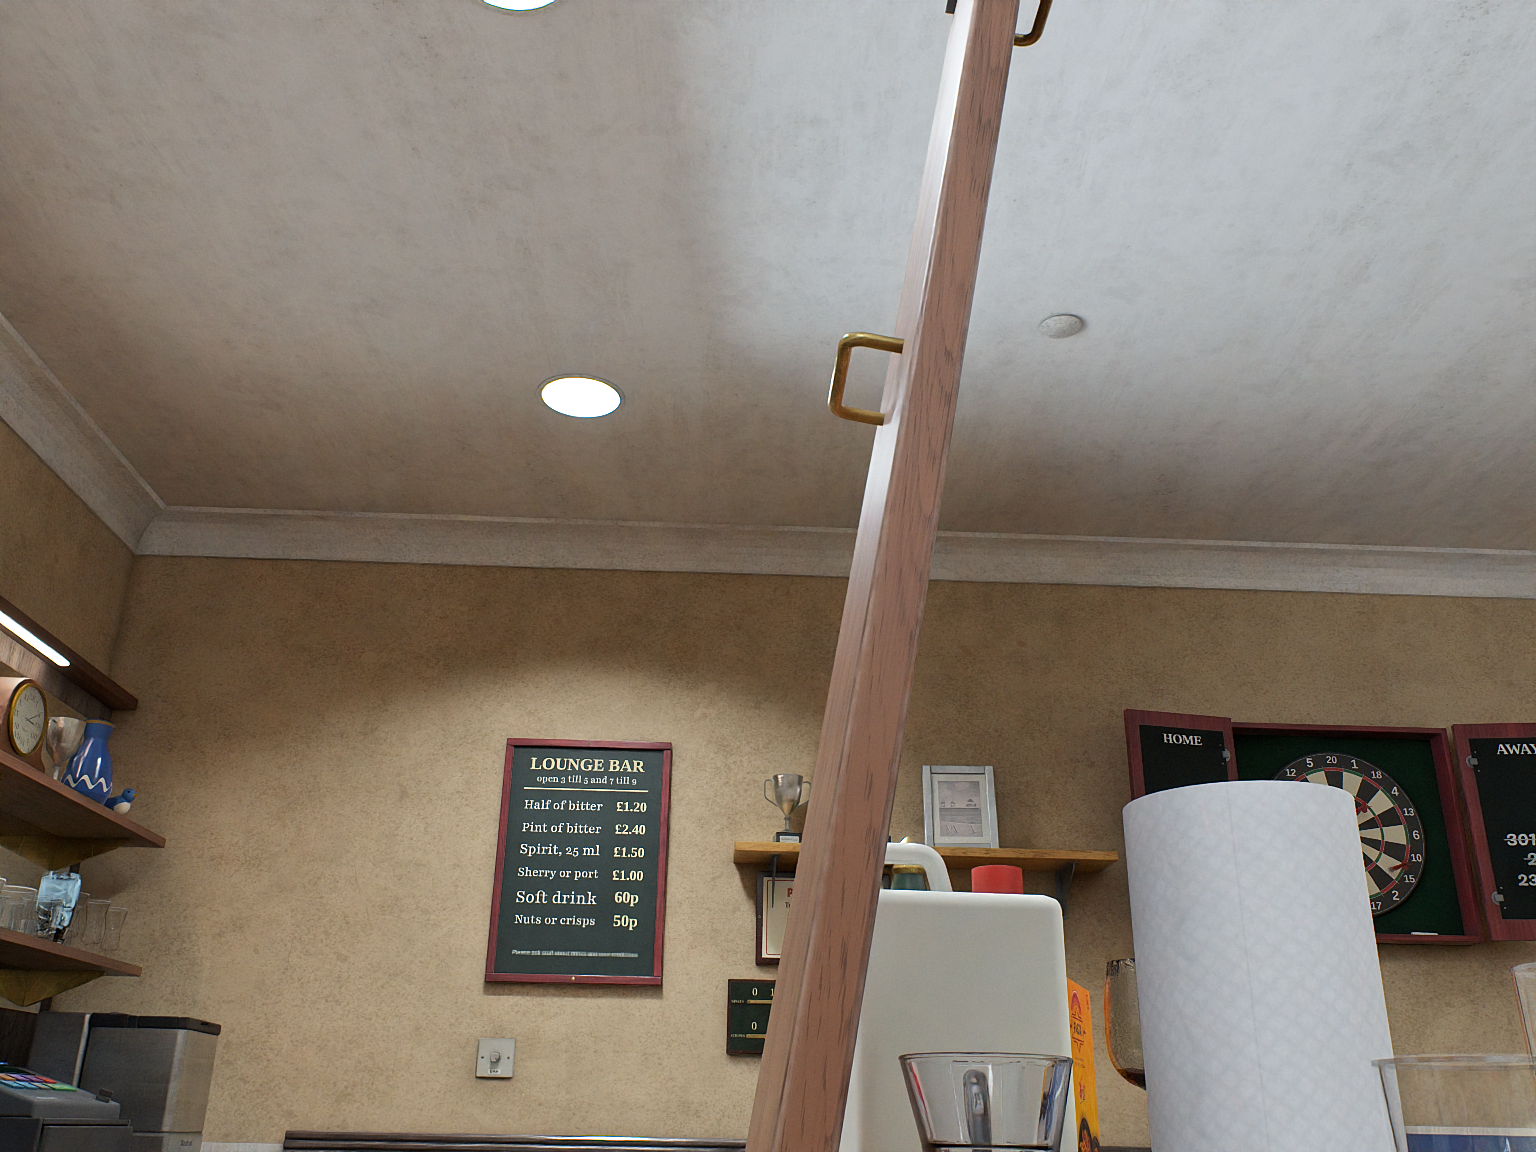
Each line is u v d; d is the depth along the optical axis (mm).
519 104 2106
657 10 1923
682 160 2220
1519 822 3295
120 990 3151
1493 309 2574
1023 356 2761
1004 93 822
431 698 3449
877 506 798
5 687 2640
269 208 2358
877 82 2047
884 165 2223
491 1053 3124
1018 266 2475
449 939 3224
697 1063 3139
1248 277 2493
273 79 2065
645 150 2199
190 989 3158
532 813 3336
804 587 3606
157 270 2537
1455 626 3636
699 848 3330
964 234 780
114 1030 2814
